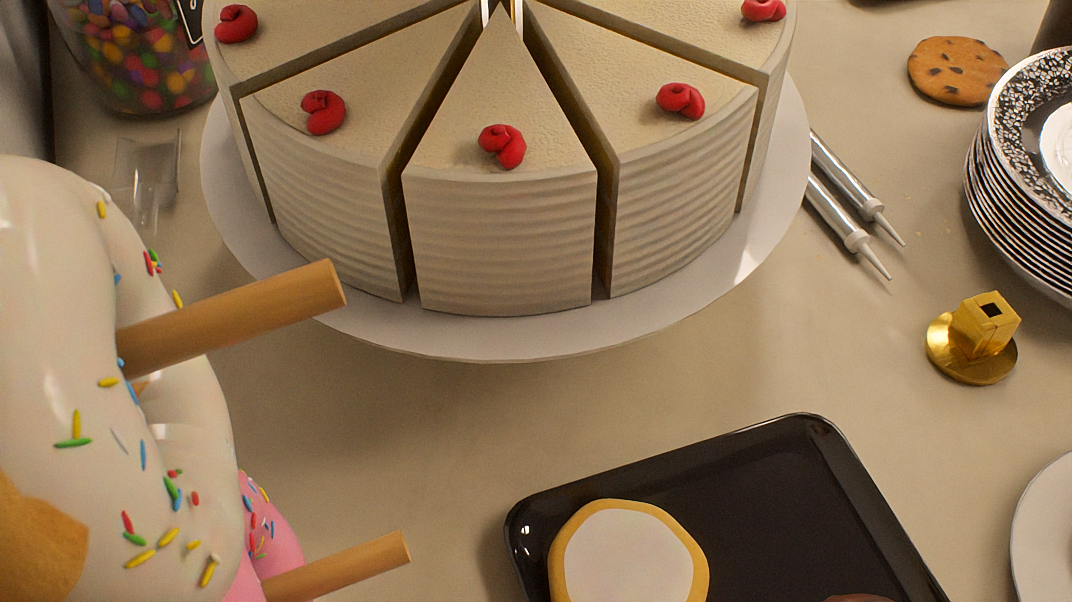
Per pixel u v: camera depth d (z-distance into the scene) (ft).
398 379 1.744
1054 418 1.679
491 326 1.451
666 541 1.490
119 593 0.469
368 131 1.309
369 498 1.595
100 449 0.448
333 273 0.549
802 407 1.698
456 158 1.274
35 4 2.504
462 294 1.424
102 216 0.550
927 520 1.561
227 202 1.622
